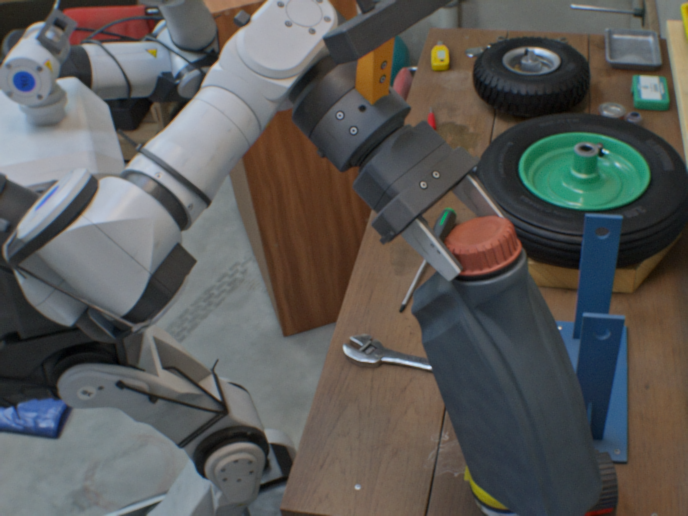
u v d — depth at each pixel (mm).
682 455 1136
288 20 712
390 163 737
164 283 665
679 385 1224
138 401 1317
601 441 1157
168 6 1199
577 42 1986
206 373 1516
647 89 1764
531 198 1345
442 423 1222
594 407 1110
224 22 1827
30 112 1006
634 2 2996
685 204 1326
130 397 1304
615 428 1171
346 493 1143
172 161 657
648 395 1216
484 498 1053
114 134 1089
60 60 1036
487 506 1060
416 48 3414
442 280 788
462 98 1834
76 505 2161
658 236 1295
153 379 1313
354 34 621
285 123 2056
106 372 1264
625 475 1123
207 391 1413
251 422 1519
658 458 1137
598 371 1059
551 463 842
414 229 745
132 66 1290
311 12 723
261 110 706
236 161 711
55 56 976
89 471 2239
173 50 1334
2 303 1086
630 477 1120
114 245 637
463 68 1929
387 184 732
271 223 2246
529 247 1329
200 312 2650
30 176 963
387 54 700
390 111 733
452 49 2000
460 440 949
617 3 3098
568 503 877
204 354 2519
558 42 1782
